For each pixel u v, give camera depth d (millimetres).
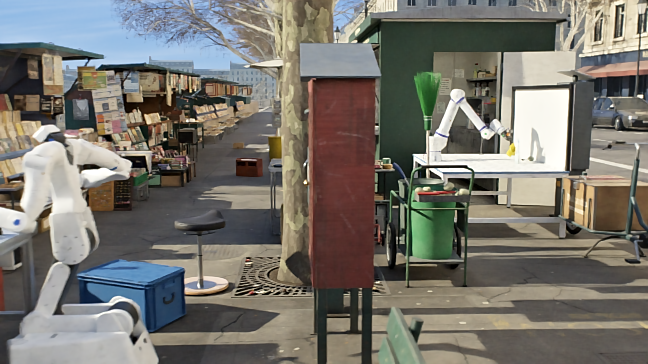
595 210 5746
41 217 7267
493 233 6935
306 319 4291
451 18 8319
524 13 8323
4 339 3952
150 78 10904
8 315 3755
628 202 5626
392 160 8607
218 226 4821
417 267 5576
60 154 2912
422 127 8565
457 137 11151
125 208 8308
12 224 2723
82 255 3005
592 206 5771
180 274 4309
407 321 4253
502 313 4409
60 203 2997
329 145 3136
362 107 3118
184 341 3912
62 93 8042
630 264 5677
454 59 11699
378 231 6430
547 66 8329
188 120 15909
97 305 3211
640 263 5253
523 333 4042
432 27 8393
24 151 7010
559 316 4351
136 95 10561
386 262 5741
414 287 5000
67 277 3054
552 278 5245
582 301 4665
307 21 4887
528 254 6028
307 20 4886
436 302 4640
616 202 5746
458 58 11701
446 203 4988
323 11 4919
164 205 8688
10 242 3442
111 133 10220
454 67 11718
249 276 5309
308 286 5013
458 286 5026
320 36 4932
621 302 4644
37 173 2756
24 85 8106
